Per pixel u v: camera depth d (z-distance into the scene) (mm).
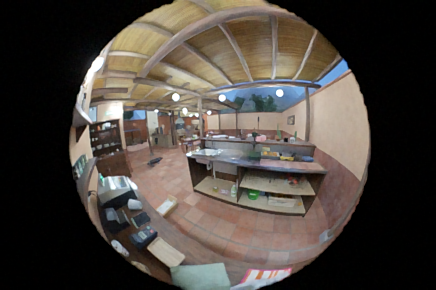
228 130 8068
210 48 1046
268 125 6471
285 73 1597
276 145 1430
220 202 1562
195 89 2919
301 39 439
